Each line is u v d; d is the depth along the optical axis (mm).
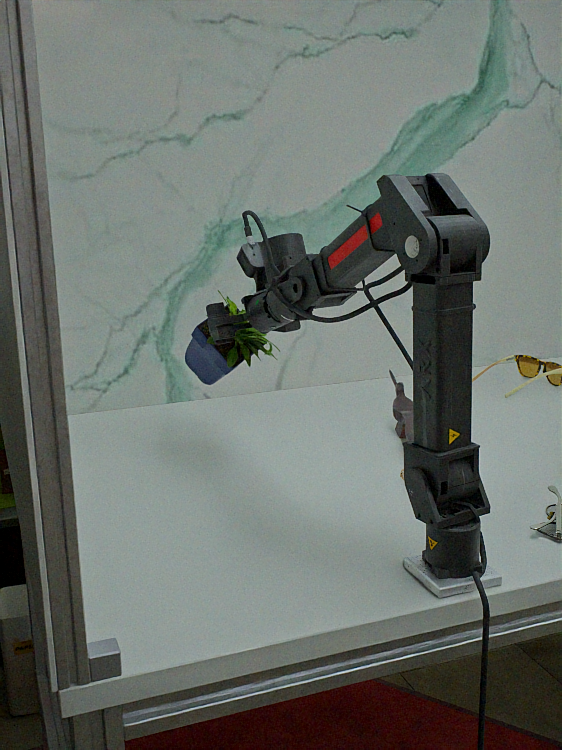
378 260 1018
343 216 1752
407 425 1423
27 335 699
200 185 1632
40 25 1471
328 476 1297
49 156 1524
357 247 999
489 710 1896
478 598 934
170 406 1687
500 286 1926
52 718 1546
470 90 1789
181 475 1314
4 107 654
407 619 905
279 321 1211
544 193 1912
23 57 651
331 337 1805
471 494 967
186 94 1584
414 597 935
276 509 1178
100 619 903
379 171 1757
